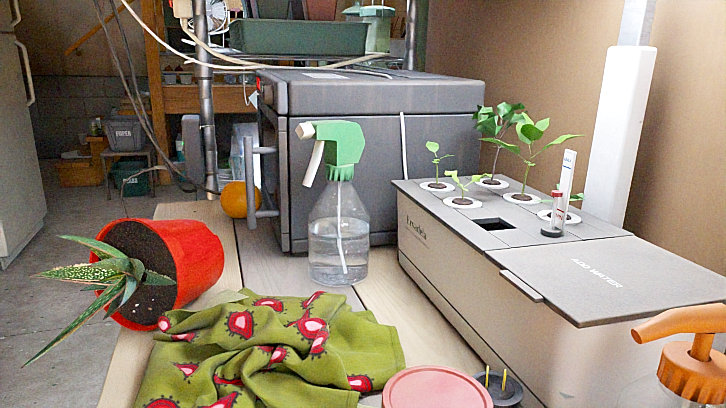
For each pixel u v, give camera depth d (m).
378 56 1.045
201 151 0.963
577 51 0.635
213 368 0.444
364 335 0.500
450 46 0.965
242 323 0.472
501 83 0.805
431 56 1.050
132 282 0.479
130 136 3.722
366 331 0.503
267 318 0.479
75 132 5.007
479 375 0.402
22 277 2.534
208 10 1.845
